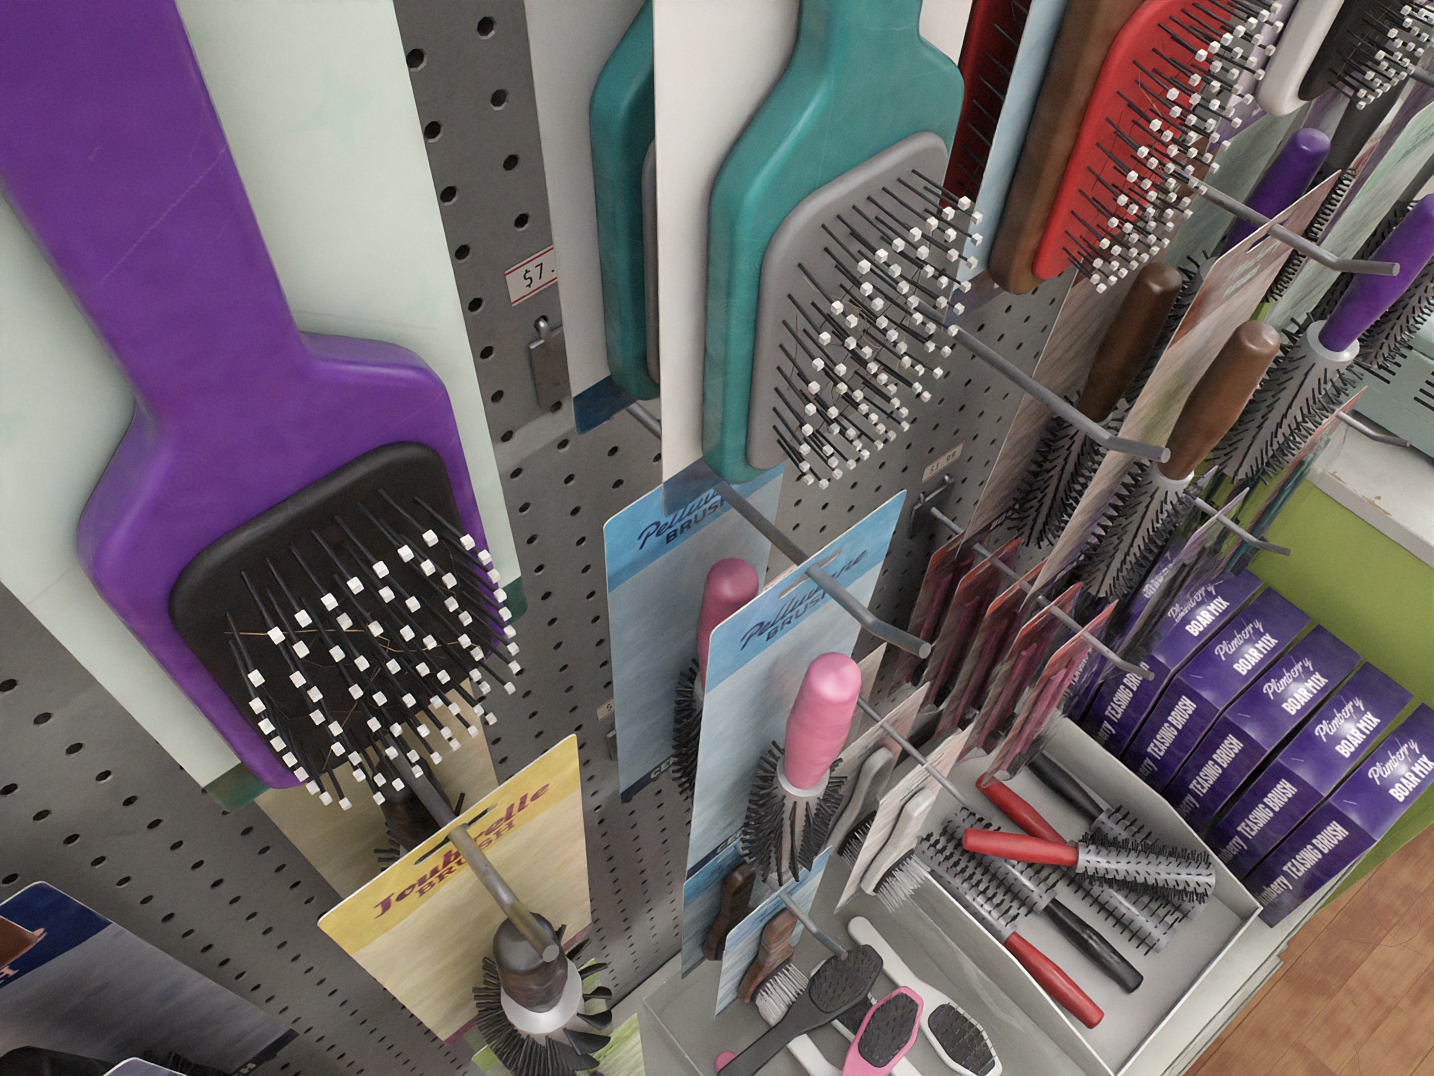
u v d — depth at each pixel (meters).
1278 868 1.171
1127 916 1.210
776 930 0.759
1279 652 1.146
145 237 0.171
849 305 0.323
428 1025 0.563
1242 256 0.532
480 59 0.376
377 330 0.237
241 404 0.206
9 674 0.409
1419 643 1.141
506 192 0.419
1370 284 0.668
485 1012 0.538
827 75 0.256
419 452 0.243
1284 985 1.717
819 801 0.566
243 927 0.622
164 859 0.538
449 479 0.262
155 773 0.495
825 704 0.469
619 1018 1.196
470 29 0.367
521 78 0.391
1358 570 1.150
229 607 0.235
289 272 0.213
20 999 0.408
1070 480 0.735
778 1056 1.174
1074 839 1.292
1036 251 0.396
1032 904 1.222
